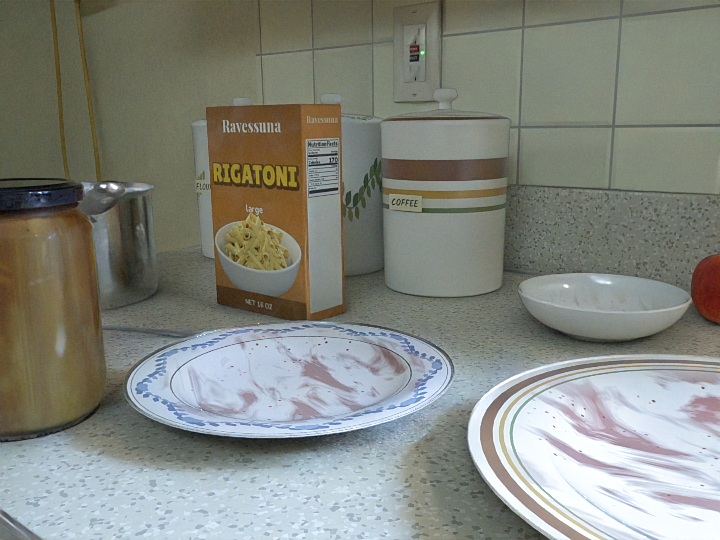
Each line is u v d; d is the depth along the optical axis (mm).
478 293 712
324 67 980
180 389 441
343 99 968
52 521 320
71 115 1457
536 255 804
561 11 752
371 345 513
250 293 660
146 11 1234
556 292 641
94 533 310
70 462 375
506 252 828
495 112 822
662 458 358
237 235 658
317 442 393
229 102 1133
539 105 785
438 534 305
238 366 496
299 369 491
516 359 524
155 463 372
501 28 800
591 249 761
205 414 392
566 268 783
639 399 417
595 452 362
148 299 718
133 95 1302
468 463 367
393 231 721
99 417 431
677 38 684
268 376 479
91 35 1358
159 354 487
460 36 835
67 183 405
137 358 538
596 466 348
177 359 481
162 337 590
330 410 420
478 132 673
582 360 455
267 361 506
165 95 1240
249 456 378
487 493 337
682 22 679
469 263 700
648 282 621
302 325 552
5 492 346
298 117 583
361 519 317
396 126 692
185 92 1202
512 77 801
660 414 407
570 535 265
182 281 797
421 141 677
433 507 326
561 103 769
